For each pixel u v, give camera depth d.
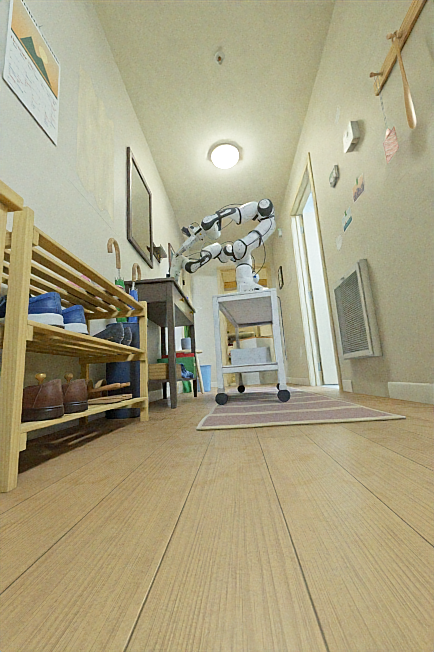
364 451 0.561
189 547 0.280
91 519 0.351
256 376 4.566
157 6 1.717
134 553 0.276
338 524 0.304
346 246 1.856
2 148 0.903
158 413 1.427
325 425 0.846
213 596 0.216
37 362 0.990
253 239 1.830
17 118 0.981
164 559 0.264
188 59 2.014
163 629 0.190
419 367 1.206
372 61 1.392
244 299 1.655
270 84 2.225
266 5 1.746
